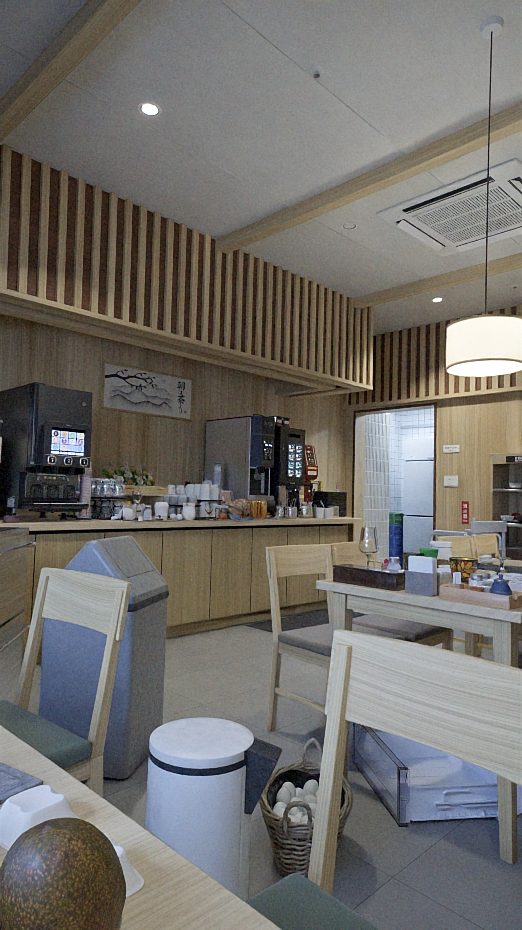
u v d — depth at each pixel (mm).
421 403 6666
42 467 3726
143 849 524
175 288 4294
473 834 1875
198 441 5695
